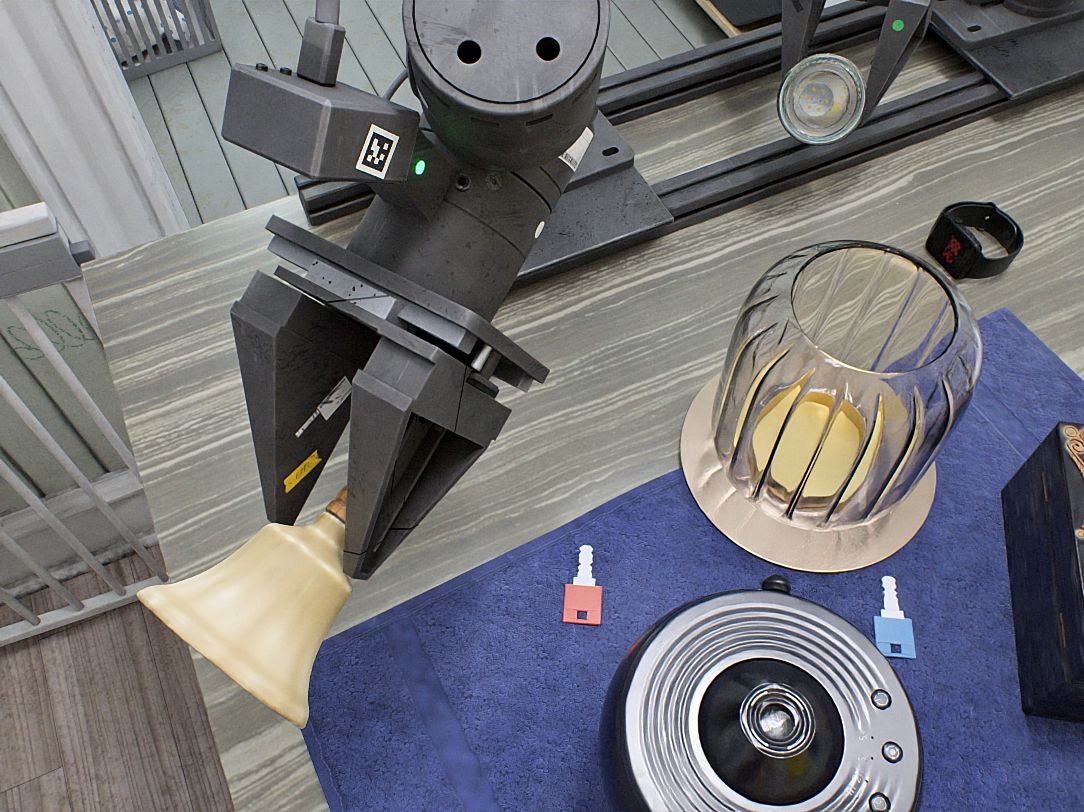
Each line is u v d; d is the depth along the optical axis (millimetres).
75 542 1221
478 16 276
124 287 735
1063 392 676
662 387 684
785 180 778
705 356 699
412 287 330
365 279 345
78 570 1445
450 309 322
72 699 1352
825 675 438
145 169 975
